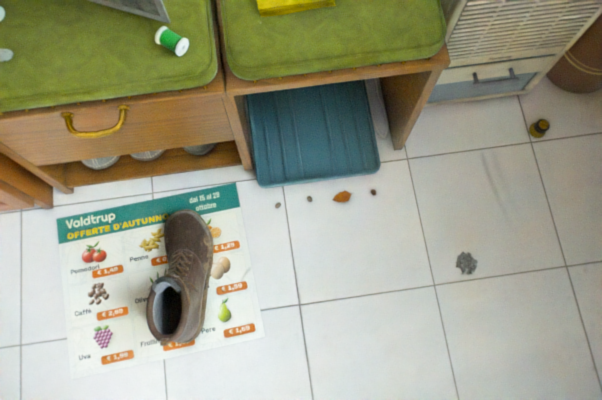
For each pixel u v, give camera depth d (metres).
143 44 0.811
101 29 0.822
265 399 1.098
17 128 0.881
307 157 1.233
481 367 1.116
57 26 0.825
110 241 1.190
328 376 1.111
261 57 0.803
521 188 1.227
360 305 1.152
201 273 1.107
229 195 1.220
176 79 0.799
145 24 0.824
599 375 1.112
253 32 0.816
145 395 1.100
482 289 1.162
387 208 1.213
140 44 0.811
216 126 0.985
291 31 0.817
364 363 1.118
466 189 1.226
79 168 1.192
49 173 1.103
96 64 0.801
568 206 1.215
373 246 1.188
